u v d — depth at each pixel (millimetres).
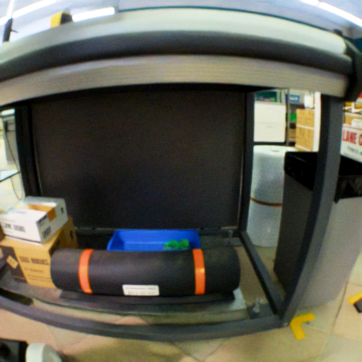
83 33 302
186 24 303
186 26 304
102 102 954
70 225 845
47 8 3368
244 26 303
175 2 3803
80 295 638
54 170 1032
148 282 610
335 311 620
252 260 874
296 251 740
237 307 609
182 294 634
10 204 1704
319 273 620
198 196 1075
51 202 764
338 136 385
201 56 318
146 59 318
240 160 1031
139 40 293
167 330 543
